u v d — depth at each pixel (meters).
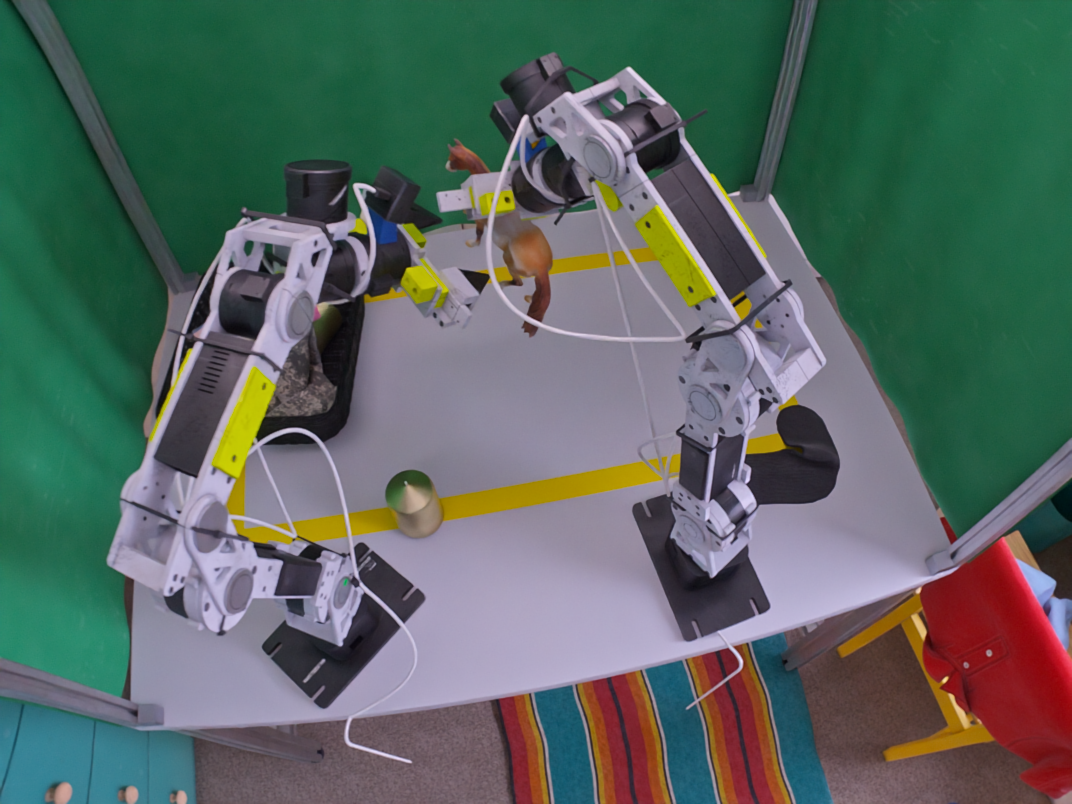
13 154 0.690
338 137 1.070
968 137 0.722
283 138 1.033
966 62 0.676
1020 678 0.798
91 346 0.877
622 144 0.497
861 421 1.013
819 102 1.062
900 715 1.379
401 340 1.122
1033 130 0.600
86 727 0.939
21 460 0.661
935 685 1.106
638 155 0.503
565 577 0.882
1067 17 0.521
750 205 1.315
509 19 0.953
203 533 0.442
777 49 1.064
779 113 1.141
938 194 0.816
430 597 0.867
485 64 1.009
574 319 1.142
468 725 1.424
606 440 1.004
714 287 0.509
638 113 0.508
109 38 0.791
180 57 0.862
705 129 1.197
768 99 1.159
